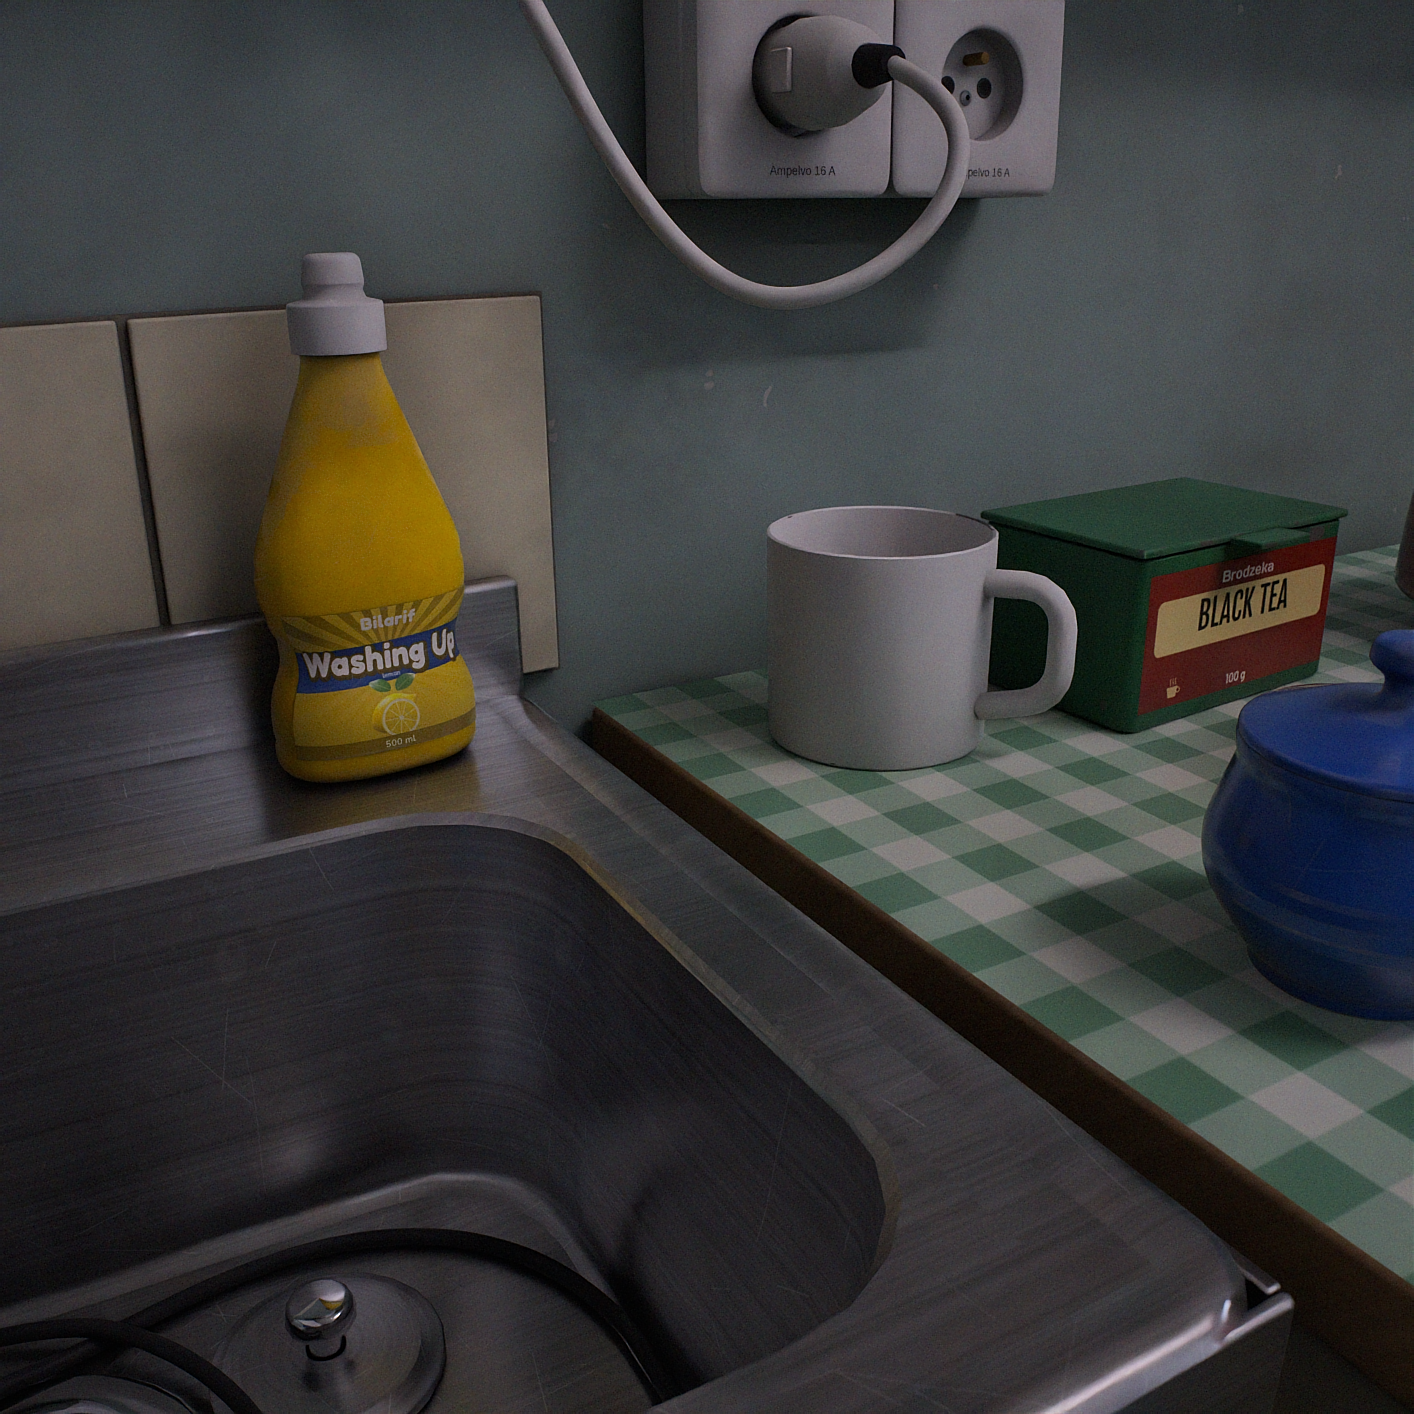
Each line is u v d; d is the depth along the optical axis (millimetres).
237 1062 421
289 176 449
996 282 607
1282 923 327
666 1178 372
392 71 455
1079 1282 239
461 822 432
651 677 580
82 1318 389
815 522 535
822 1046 310
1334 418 750
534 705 522
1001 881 410
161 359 441
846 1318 233
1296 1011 341
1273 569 540
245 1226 433
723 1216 344
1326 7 655
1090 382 652
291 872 416
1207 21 621
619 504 548
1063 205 612
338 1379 371
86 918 389
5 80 400
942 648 477
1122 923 385
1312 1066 319
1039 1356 222
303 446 420
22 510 435
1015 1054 351
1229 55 634
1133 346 659
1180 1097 309
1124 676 513
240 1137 427
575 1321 402
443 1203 451
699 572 576
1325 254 707
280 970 421
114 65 414
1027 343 626
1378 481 787
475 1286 416
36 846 412
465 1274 420
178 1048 411
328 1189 446
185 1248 424
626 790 443
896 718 483
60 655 445
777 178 487
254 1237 433
